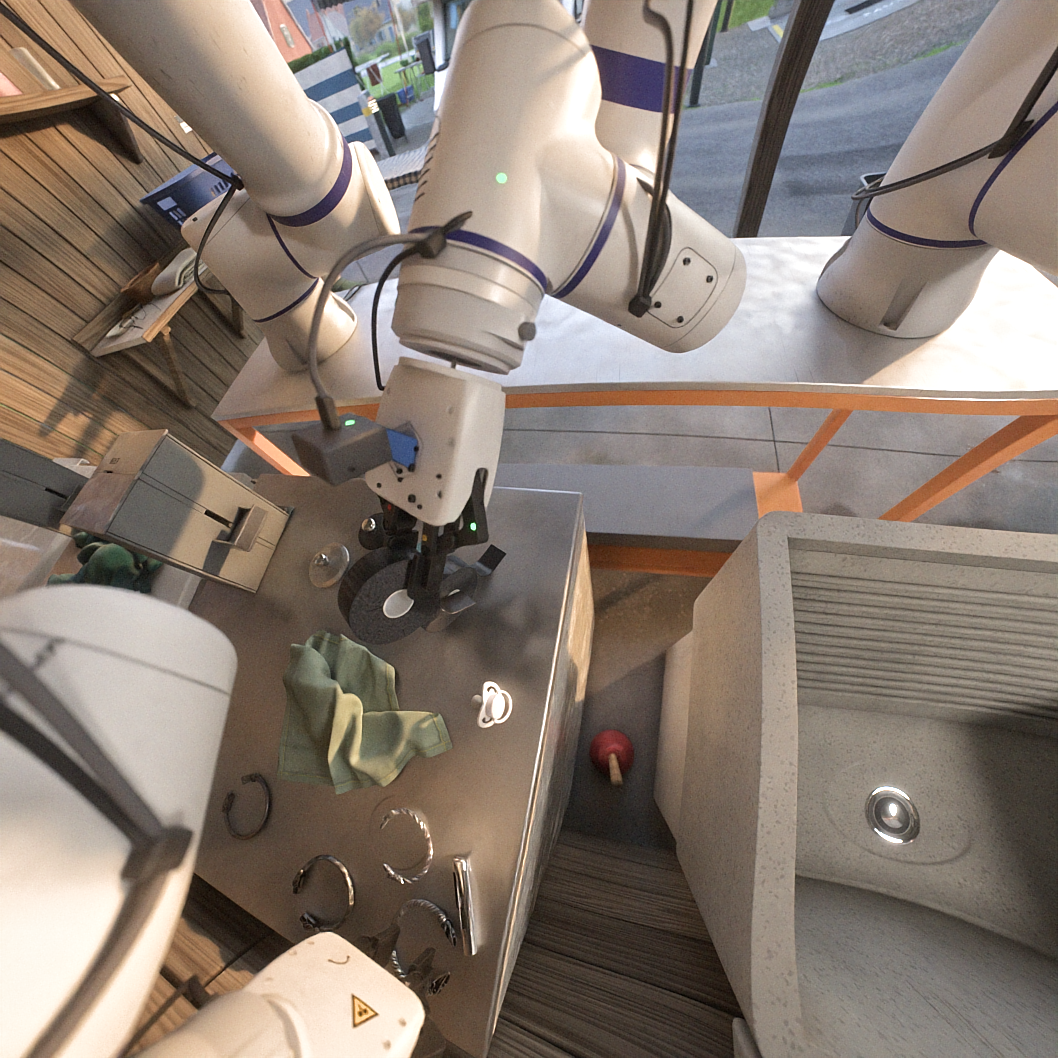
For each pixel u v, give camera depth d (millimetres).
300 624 456
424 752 347
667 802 759
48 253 1149
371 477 269
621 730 1055
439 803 332
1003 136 253
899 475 1190
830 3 1057
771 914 246
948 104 285
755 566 388
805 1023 225
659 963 422
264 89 284
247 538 427
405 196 3673
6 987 69
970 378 368
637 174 199
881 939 329
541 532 441
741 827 310
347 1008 162
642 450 1474
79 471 879
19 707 83
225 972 287
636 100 226
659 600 1202
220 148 312
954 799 448
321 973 175
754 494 1031
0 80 1016
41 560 730
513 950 314
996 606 360
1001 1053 251
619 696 1099
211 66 251
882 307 400
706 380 447
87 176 1217
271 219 462
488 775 336
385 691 385
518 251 190
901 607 403
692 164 2654
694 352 473
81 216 1212
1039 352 363
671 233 208
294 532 530
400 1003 180
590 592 795
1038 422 388
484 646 394
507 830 311
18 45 1105
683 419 1499
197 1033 116
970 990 294
